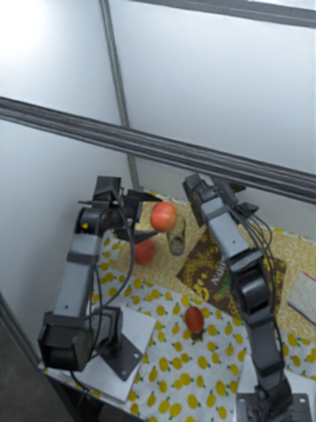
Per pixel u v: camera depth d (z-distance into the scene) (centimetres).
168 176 147.1
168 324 117.2
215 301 121.9
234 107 118.0
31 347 103.2
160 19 109.5
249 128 120.6
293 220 137.2
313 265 131.2
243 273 90.6
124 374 106.1
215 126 124.9
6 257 91.2
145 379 106.3
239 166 37.9
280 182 36.4
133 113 134.4
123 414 158.3
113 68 123.6
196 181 117.8
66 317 78.9
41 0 88.6
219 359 109.9
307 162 120.4
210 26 105.3
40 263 104.4
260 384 94.3
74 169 112.9
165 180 149.1
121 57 122.1
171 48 113.7
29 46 87.3
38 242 102.0
